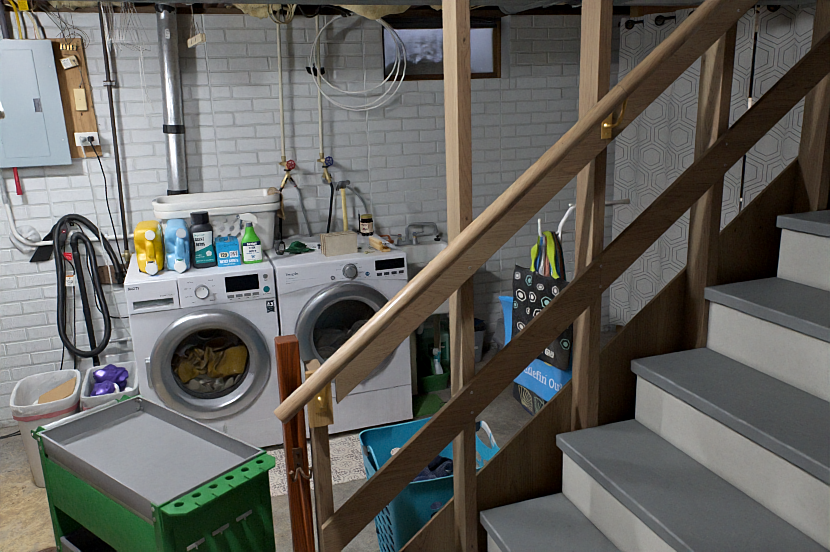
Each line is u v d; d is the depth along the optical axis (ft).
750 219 7.201
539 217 15.758
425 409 13.123
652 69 5.715
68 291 12.918
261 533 6.718
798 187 7.247
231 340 13.127
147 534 6.013
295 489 6.086
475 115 14.710
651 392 6.630
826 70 6.622
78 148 12.364
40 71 11.653
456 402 6.159
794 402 5.725
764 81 11.712
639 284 15.500
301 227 14.059
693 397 5.946
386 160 14.309
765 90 11.741
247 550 6.607
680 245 14.207
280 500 10.348
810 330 5.720
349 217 14.320
